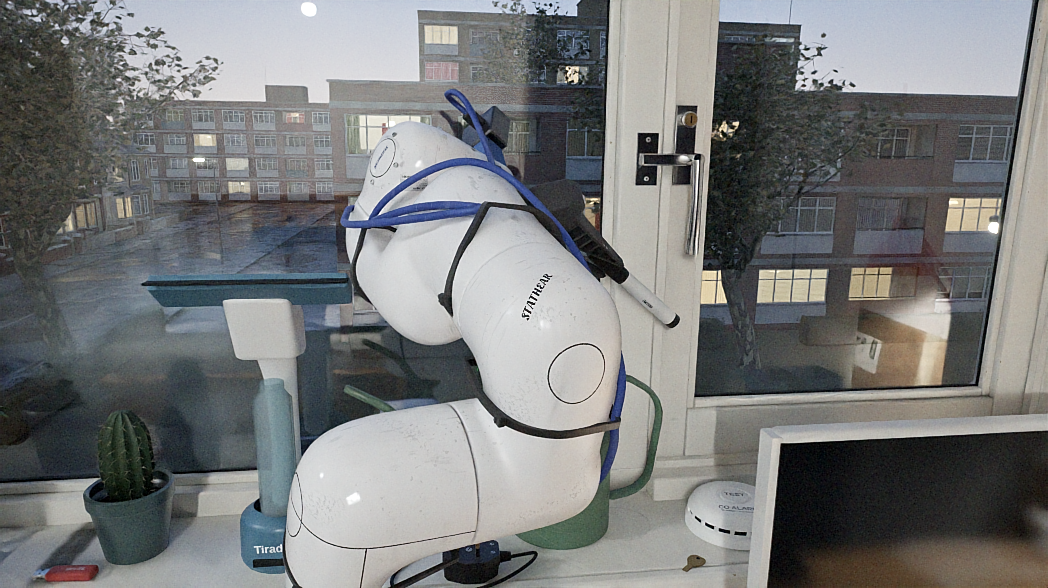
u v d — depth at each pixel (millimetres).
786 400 920
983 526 577
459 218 414
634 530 801
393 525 343
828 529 556
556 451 363
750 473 879
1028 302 930
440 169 467
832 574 566
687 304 863
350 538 339
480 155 549
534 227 402
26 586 687
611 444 390
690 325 870
